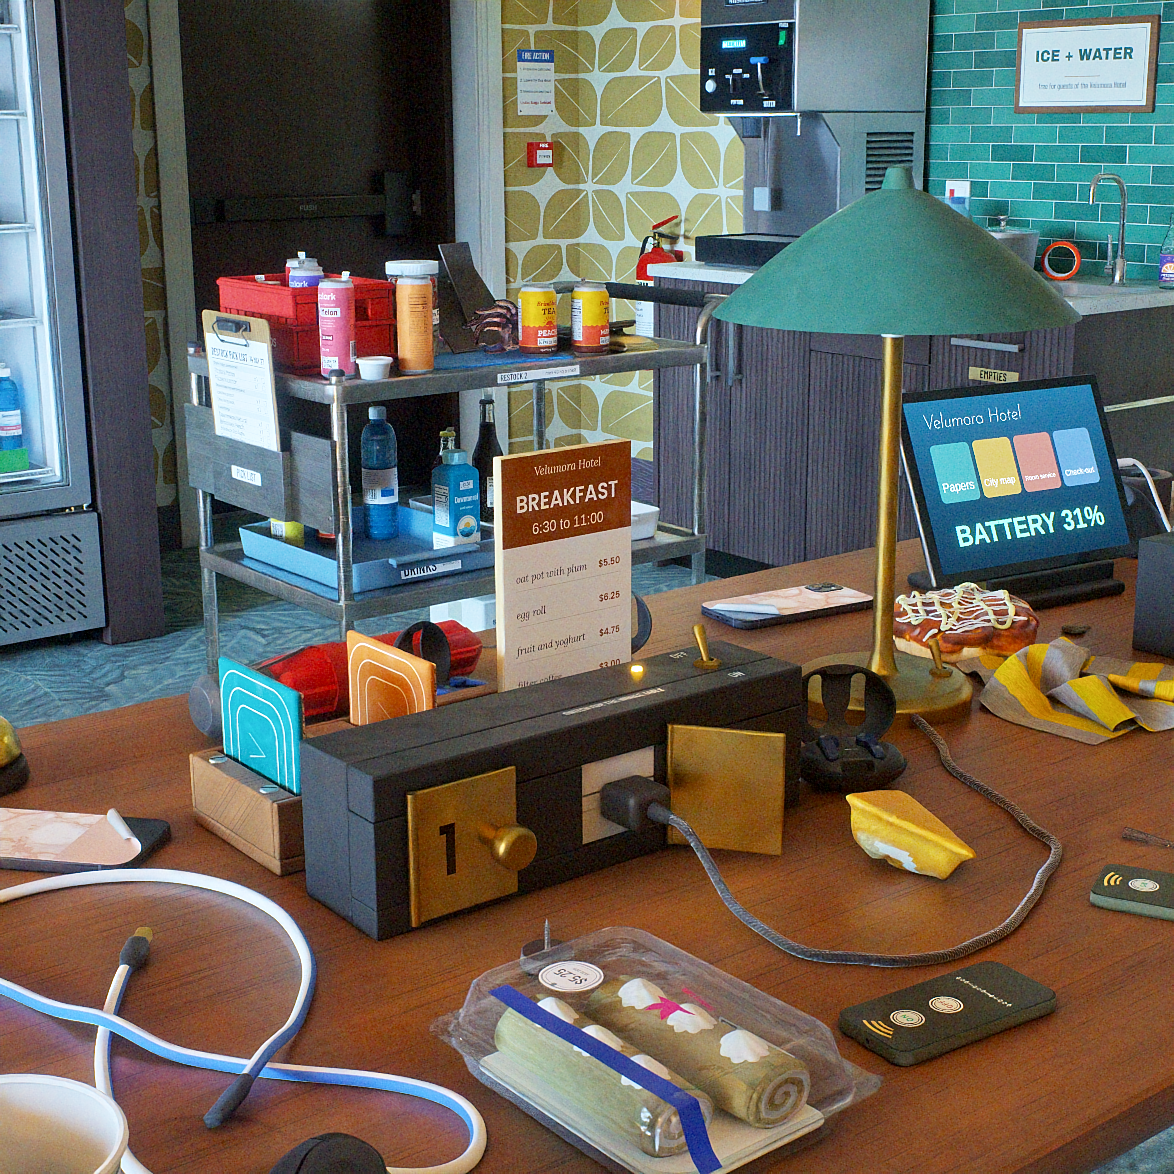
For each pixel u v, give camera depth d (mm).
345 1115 778
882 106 4979
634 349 3165
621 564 1162
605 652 1167
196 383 3121
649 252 6008
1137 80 4558
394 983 897
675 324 5213
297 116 6087
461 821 954
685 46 5898
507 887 982
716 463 5167
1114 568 1711
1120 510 1662
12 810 1104
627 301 6340
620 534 1156
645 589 5197
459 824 953
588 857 1023
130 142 4441
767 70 4834
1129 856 1044
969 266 1173
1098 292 4460
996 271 1179
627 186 6242
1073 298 4168
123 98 4409
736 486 5115
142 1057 827
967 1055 824
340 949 934
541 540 1116
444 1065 819
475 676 1393
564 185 6411
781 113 4860
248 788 1038
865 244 1186
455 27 6135
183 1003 878
